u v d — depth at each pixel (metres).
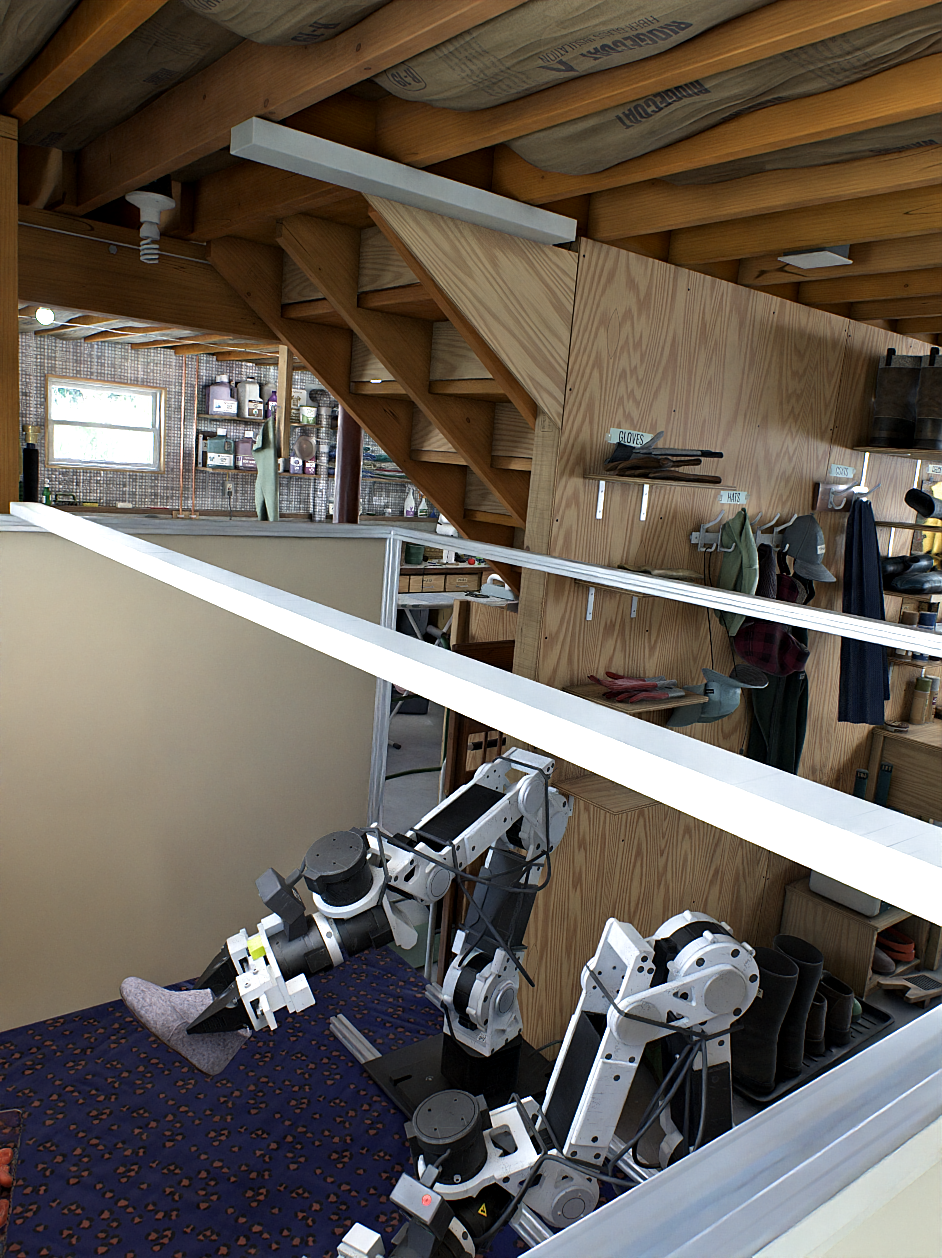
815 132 1.447
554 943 2.642
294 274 2.709
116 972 1.395
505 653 2.850
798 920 3.375
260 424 6.976
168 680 1.355
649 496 2.528
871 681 3.098
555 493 2.310
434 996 1.457
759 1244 0.147
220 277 2.717
